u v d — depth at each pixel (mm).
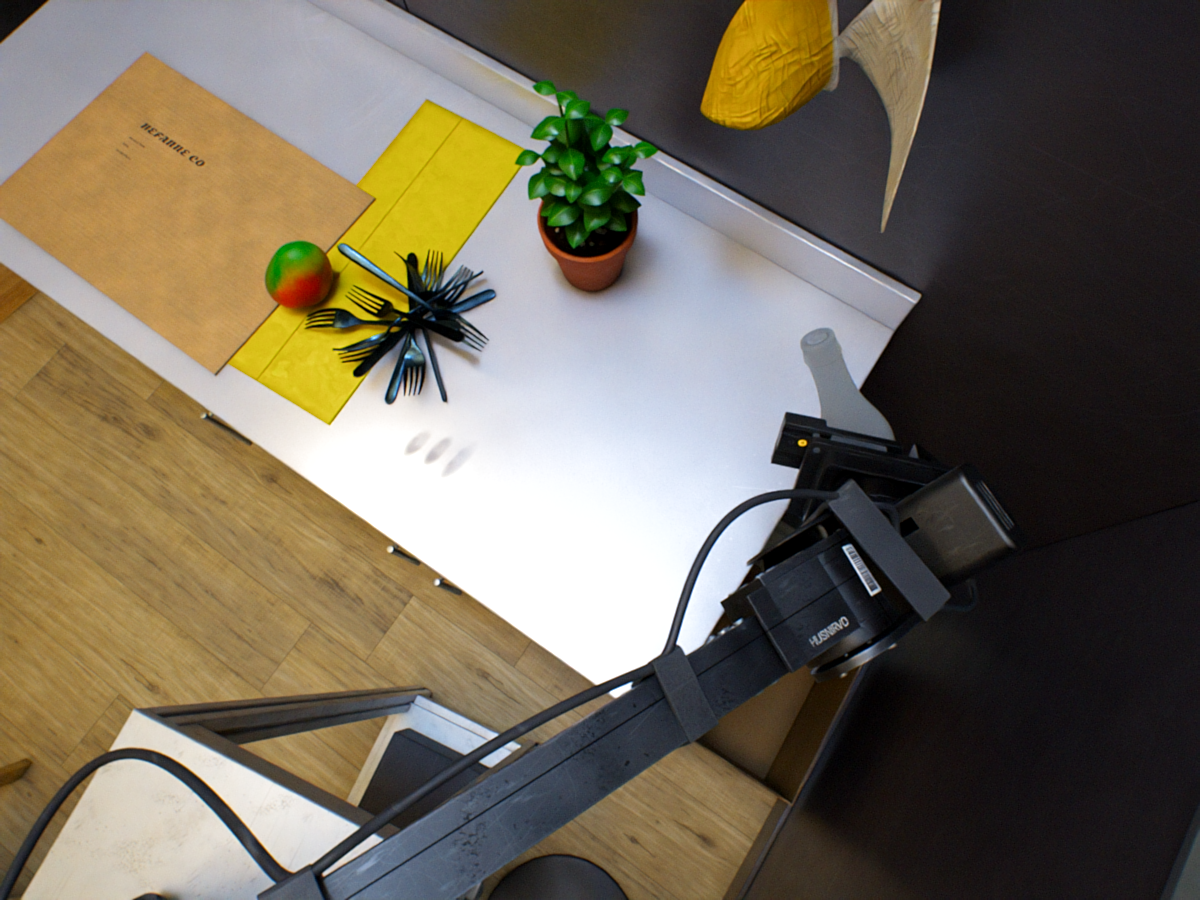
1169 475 826
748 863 1556
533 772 309
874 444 534
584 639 777
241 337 880
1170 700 690
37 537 1835
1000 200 648
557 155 715
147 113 978
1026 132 579
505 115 974
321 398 860
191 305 893
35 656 1751
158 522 1842
